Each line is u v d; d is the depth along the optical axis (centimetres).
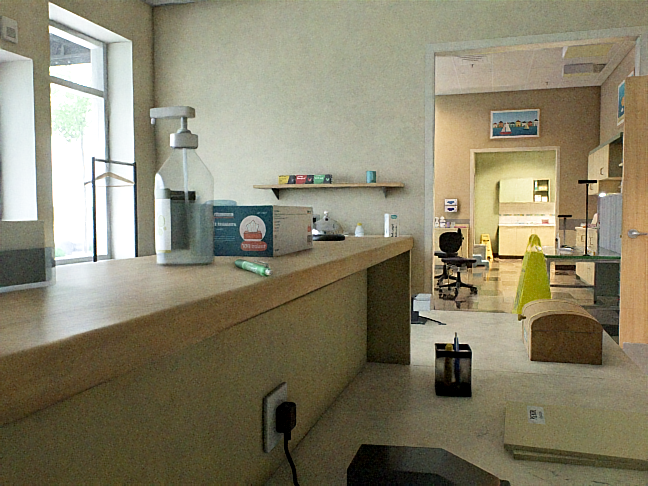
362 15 464.2
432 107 451.5
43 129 393.3
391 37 458.5
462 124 1191.4
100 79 492.1
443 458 95.0
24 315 36.0
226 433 74.0
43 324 33.1
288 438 88.5
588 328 153.1
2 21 356.9
